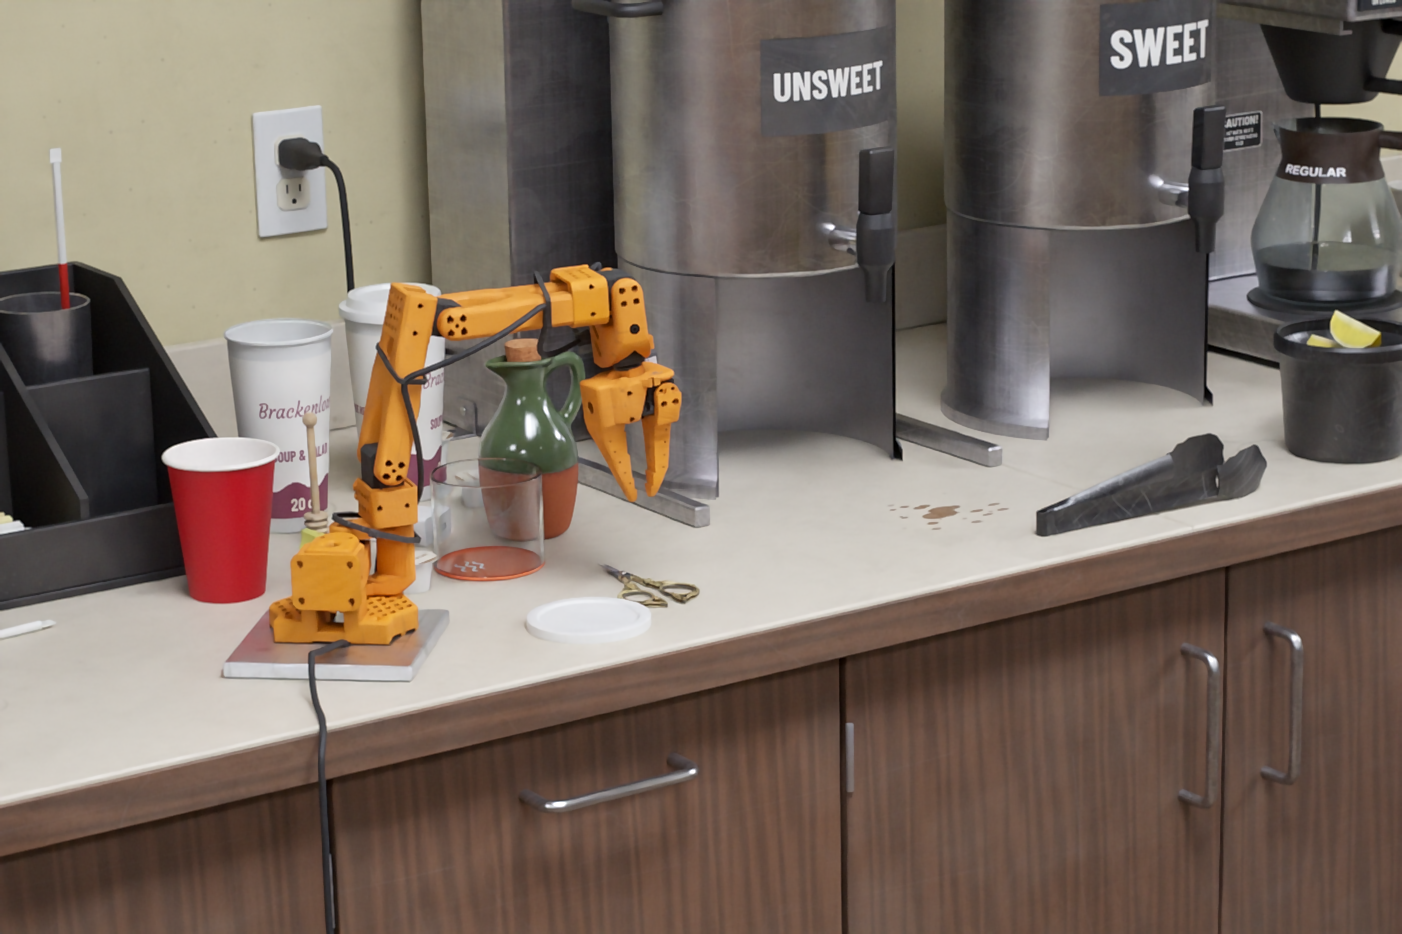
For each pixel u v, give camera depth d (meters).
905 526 2.834
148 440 2.860
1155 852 2.911
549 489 2.791
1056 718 2.816
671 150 2.865
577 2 2.862
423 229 3.223
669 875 2.624
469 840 2.513
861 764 2.708
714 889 2.651
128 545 2.706
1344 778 3.024
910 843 2.754
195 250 3.095
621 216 2.938
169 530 2.723
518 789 2.528
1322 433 2.987
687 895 2.637
